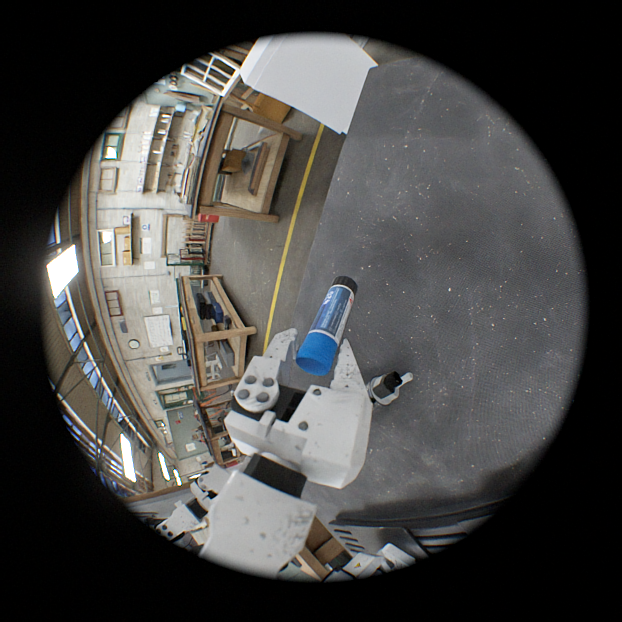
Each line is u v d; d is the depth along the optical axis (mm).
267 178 1543
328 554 349
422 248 172
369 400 92
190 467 8268
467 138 110
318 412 80
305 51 428
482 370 133
